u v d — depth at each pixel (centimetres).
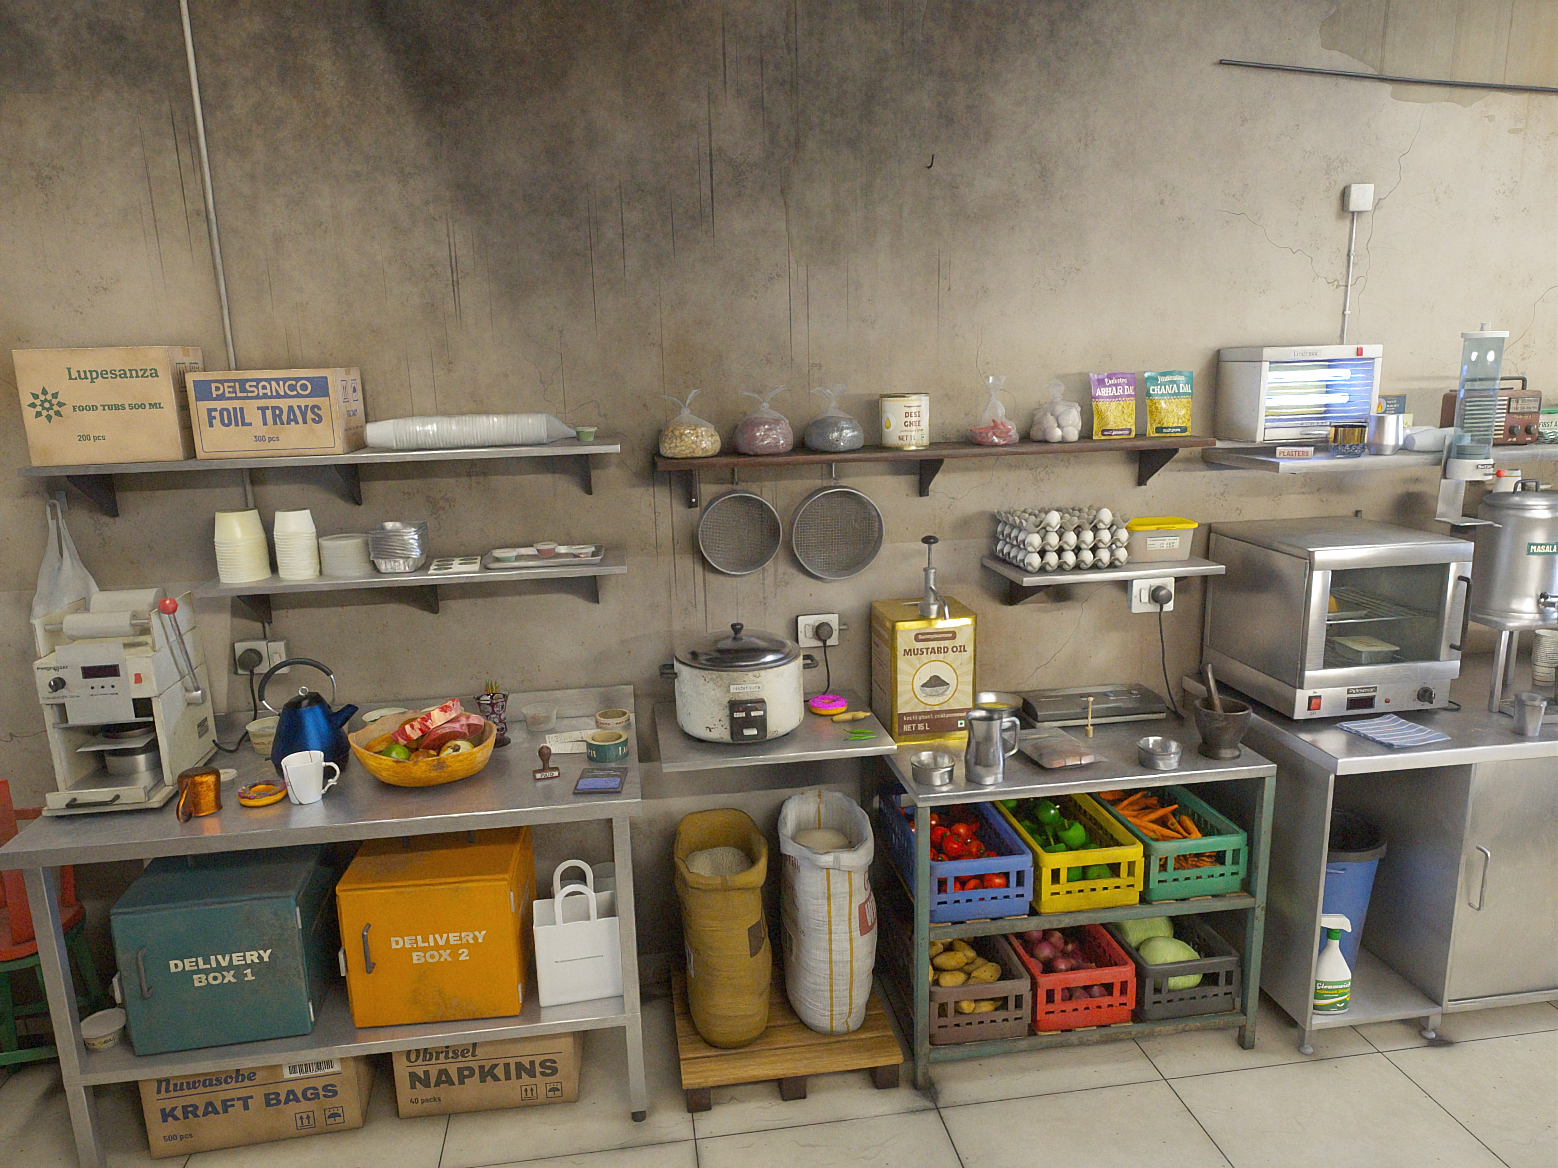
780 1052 270.6
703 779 306.7
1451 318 309.3
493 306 271.5
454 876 248.2
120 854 225.5
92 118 250.1
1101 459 303.3
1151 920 302.2
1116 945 283.9
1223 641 303.4
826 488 288.5
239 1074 252.4
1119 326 295.8
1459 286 307.6
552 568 262.5
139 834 228.8
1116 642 316.0
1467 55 293.4
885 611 286.8
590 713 296.3
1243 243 295.8
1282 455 279.7
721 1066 265.9
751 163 273.0
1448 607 270.0
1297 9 284.3
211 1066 241.6
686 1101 267.3
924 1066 267.3
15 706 275.6
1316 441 311.2
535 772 252.2
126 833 229.5
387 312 268.2
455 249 267.3
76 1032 237.1
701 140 270.1
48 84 247.2
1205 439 280.9
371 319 268.0
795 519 288.2
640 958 315.6
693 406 283.9
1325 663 291.4
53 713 240.0
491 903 246.7
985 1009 275.1
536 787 247.7
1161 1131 252.3
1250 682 291.5
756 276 279.1
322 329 266.9
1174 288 295.7
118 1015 250.7
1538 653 299.7
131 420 241.3
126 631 241.8
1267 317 301.3
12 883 252.5
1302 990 273.0
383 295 267.2
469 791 246.5
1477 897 272.2
